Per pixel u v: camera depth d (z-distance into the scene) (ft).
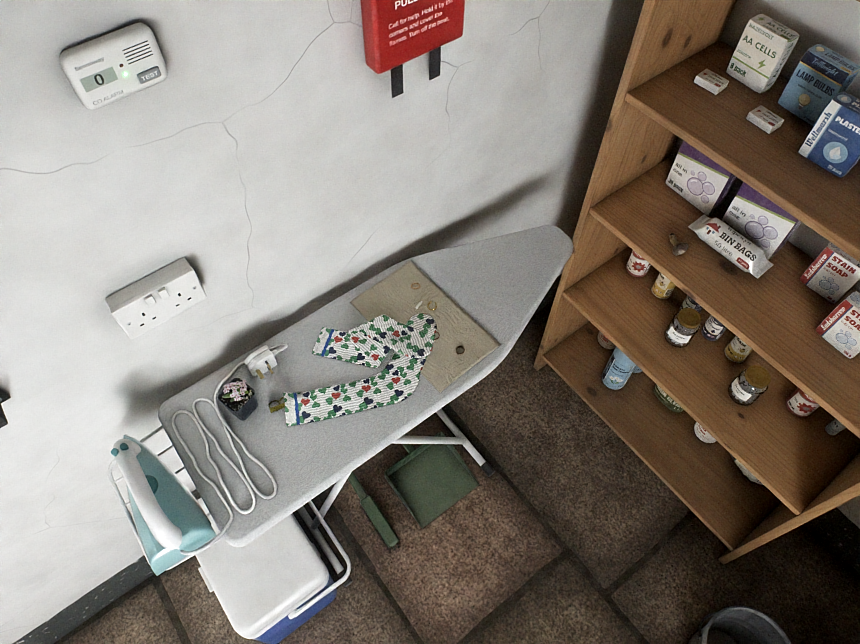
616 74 5.019
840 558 6.054
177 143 2.947
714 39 4.293
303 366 4.183
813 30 3.824
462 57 3.751
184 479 5.153
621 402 6.606
